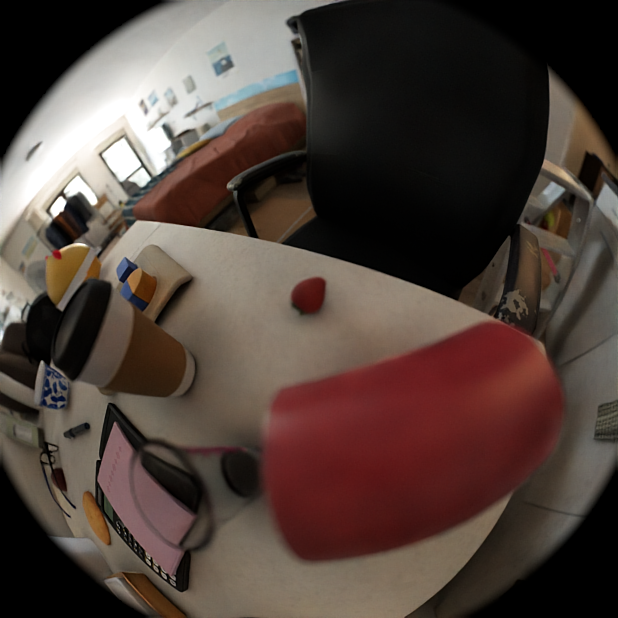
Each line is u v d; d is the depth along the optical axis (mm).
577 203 196
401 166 296
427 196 299
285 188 1745
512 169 149
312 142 396
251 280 184
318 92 292
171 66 950
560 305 494
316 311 154
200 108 1666
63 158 1111
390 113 238
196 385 144
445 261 354
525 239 179
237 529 83
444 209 284
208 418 129
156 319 193
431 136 223
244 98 1532
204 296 189
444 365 52
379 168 330
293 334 149
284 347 145
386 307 143
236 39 693
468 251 288
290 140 1531
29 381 202
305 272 175
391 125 253
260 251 202
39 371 135
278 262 188
